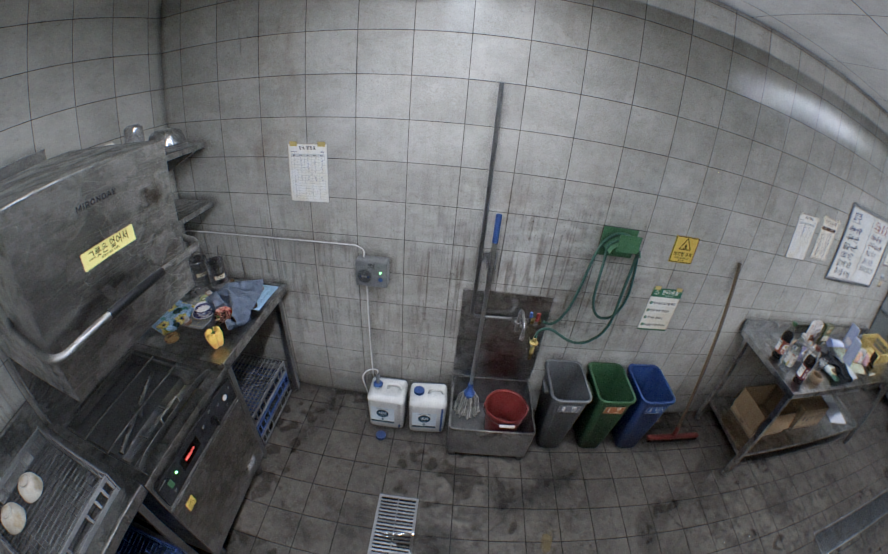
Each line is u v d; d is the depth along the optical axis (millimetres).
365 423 2194
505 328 2038
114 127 1220
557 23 1267
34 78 690
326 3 1286
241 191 1754
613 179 1575
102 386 1159
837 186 1368
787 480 1633
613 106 1412
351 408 2290
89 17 846
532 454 2059
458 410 2230
